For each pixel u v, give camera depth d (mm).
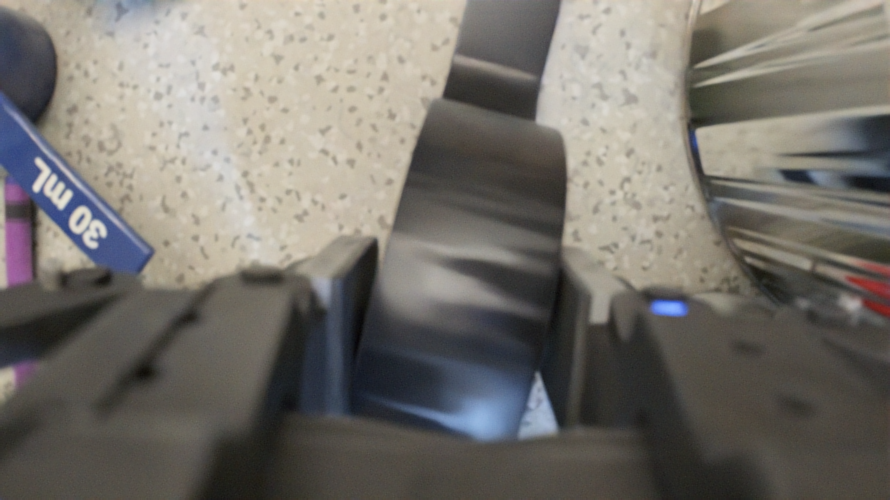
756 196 131
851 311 59
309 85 158
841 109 90
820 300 127
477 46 155
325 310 73
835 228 102
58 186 131
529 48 156
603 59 158
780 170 116
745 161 130
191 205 163
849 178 92
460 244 85
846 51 86
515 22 154
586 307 74
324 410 74
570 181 163
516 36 155
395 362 82
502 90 154
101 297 55
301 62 157
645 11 156
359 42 157
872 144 84
